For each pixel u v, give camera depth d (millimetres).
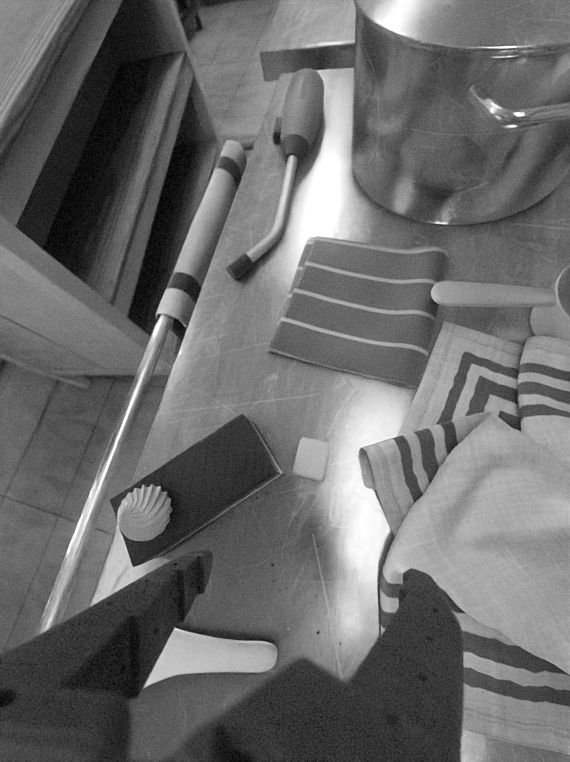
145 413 1286
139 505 197
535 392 221
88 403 1355
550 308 222
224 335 303
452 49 184
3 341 921
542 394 220
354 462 242
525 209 291
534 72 183
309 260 306
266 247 320
